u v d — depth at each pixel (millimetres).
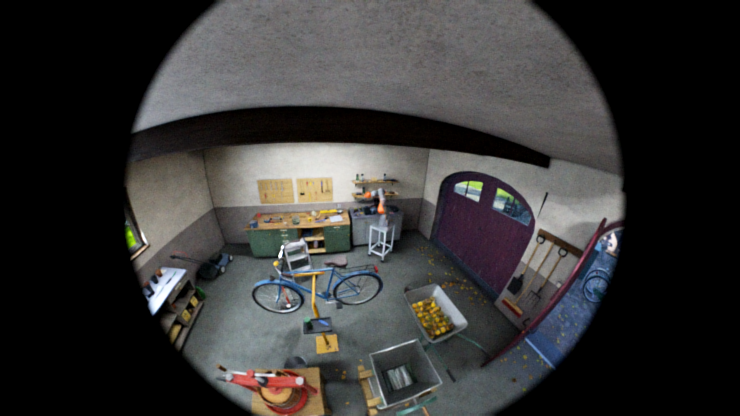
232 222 3213
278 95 435
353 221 3609
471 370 1228
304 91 424
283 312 1743
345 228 3409
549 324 1459
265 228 2849
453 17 114
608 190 734
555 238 1366
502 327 1731
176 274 1254
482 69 215
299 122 636
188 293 1402
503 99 322
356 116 701
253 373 484
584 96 136
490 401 763
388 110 693
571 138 411
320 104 602
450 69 246
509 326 1711
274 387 548
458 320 1608
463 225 3464
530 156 1242
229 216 3146
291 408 586
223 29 99
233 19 90
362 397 1035
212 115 490
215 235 2903
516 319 1701
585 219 1008
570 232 1185
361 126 723
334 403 933
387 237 4054
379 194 3341
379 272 3129
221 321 1503
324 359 1446
